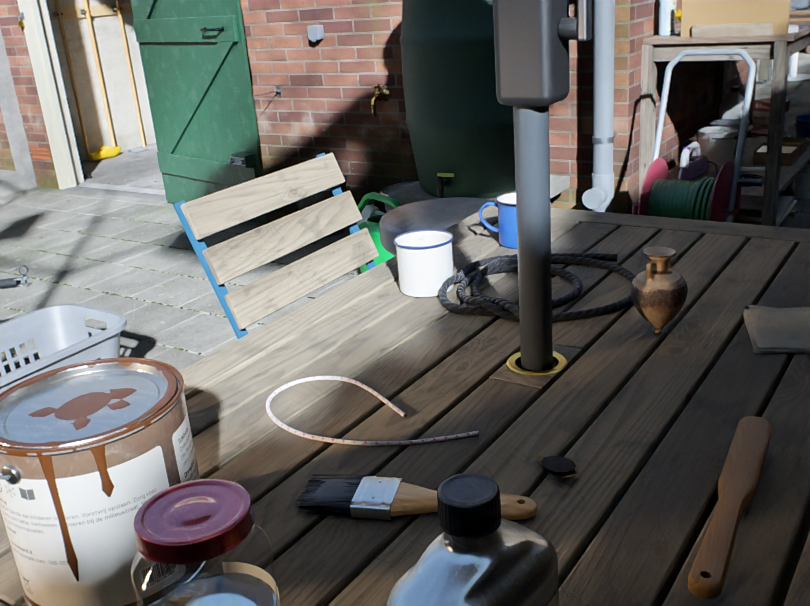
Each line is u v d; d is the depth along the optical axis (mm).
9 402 690
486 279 1316
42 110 5662
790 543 685
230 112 4421
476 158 3315
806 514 738
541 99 881
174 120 4847
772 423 857
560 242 1460
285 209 4750
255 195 1587
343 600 662
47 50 5638
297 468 854
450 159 3346
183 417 679
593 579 662
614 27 3310
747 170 3888
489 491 448
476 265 1360
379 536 734
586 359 1027
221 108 4469
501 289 1271
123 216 4985
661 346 1044
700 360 1001
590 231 1506
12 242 4635
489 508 440
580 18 850
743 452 747
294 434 911
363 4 4028
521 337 1012
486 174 3345
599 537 710
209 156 4697
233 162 4406
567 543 706
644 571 666
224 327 3232
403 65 3395
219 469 868
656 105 3789
